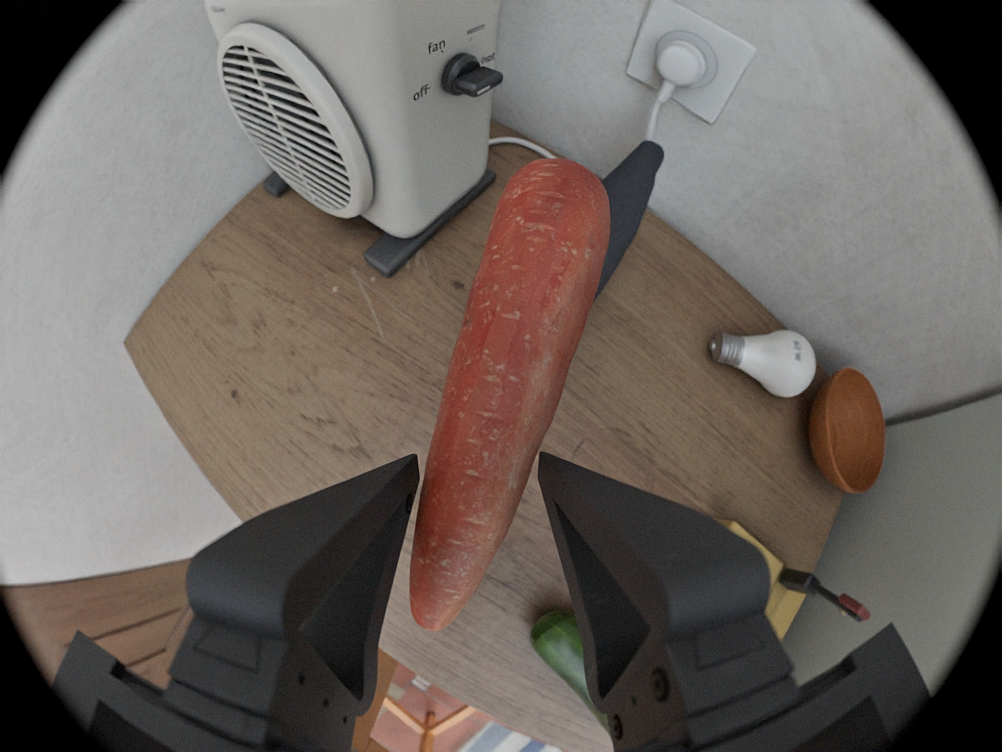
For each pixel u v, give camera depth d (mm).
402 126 171
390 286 291
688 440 277
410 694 941
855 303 236
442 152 217
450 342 282
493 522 95
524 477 101
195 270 285
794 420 289
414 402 270
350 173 191
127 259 230
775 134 187
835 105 129
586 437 272
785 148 190
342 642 67
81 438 256
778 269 286
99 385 262
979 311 111
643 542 55
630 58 209
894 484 223
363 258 295
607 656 67
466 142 229
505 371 94
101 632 363
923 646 89
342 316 282
